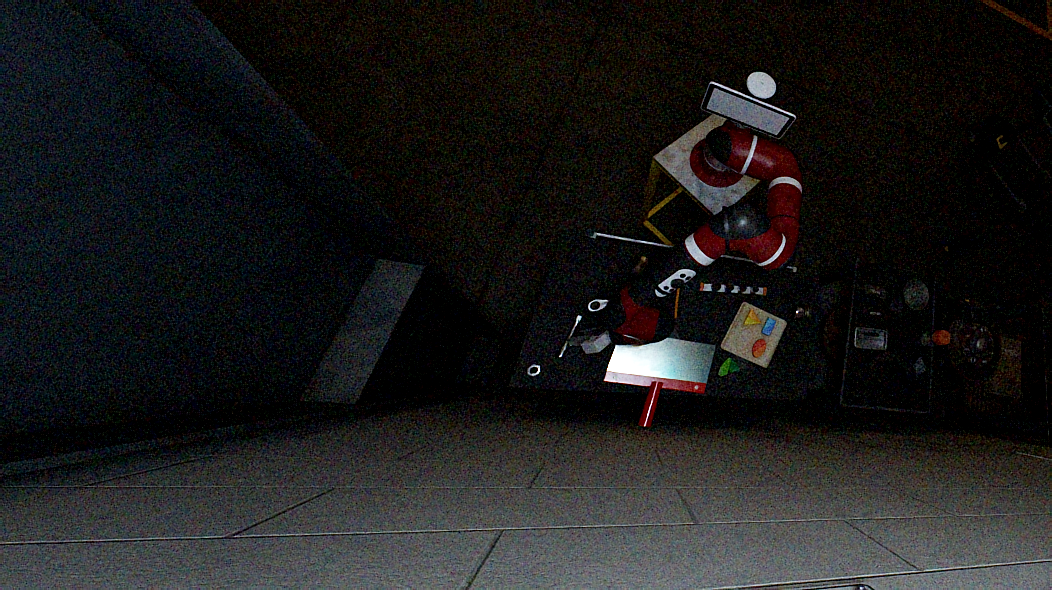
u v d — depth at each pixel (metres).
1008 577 0.502
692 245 1.123
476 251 2.137
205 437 0.618
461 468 0.729
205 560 0.366
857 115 3.473
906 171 3.531
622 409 1.987
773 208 1.354
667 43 2.918
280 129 0.613
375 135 2.094
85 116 0.475
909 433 2.245
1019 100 4.501
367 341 1.037
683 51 2.953
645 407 1.420
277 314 0.826
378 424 1.041
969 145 3.959
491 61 2.412
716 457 1.055
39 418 0.517
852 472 1.040
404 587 0.356
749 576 0.438
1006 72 4.543
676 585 0.405
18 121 0.428
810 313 1.741
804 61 3.393
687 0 3.084
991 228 3.774
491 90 2.370
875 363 2.028
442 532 0.469
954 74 4.157
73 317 0.519
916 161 3.611
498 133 2.326
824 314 2.547
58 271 0.493
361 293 1.056
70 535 0.385
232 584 0.336
